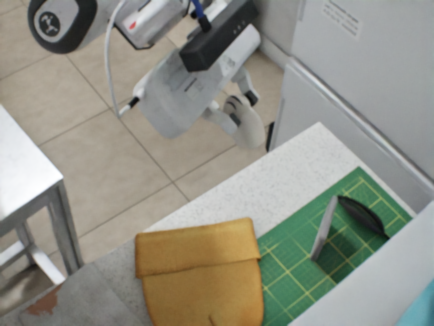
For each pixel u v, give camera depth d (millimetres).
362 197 1046
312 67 1283
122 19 636
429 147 1087
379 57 1094
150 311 865
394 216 1023
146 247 929
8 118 1189
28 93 2390
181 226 985
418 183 1161
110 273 919
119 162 2194
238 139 712
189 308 872
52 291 878
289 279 933
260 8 2515
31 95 2384
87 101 2380
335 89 1252
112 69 2509
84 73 2484
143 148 2244
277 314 892
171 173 2179
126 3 622
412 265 392
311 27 1221
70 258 1315
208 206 1015
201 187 2148
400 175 1198
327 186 1059
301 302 907
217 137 2304
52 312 856
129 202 2084
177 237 944
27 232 1736
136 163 2196
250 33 723
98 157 2202
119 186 2125
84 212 2043
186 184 2152
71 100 2379
